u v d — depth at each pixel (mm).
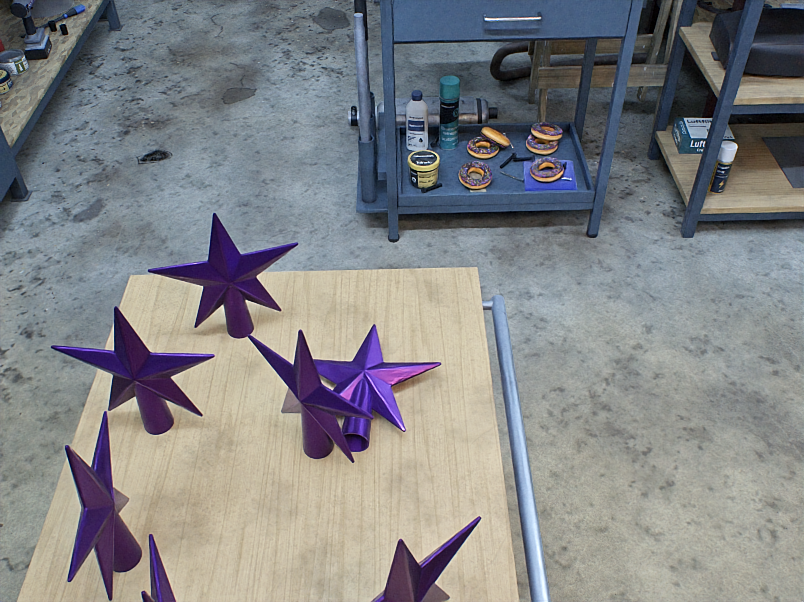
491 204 2445
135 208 2700
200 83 3321
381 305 1122
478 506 886
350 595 814
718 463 1912
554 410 2039
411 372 1001
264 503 894
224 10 3841
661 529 1788
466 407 987
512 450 1005
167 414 960
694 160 2630
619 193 2706
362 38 2129
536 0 1987
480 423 969
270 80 3327
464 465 925
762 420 2002
